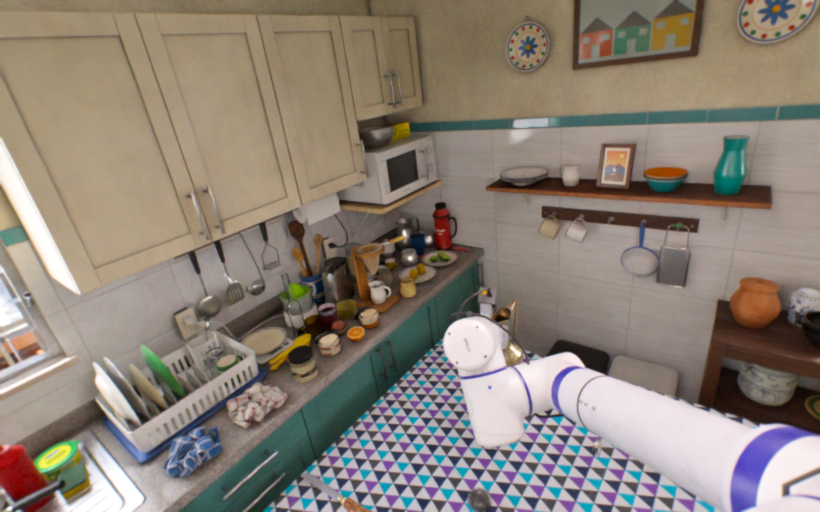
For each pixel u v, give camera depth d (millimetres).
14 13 968
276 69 1523
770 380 1597
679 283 1817
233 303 1829
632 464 1272
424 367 1813
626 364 2031
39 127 1038
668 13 1511
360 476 1358
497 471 1310
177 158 1299
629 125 1730
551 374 800
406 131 2279
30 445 1356
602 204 1921
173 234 1331
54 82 1048
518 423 805
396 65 2046
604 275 2050
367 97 1922
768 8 1358
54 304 1366
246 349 1596
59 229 1094
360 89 1879
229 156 1440
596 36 1673
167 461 1245
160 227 1297
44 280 1337
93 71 1107
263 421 1379
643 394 594
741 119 1507
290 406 1428
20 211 1199
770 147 1489
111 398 1271
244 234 1875
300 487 1350
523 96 1951
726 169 1466
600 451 1324
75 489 1204
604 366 2061
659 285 1910
